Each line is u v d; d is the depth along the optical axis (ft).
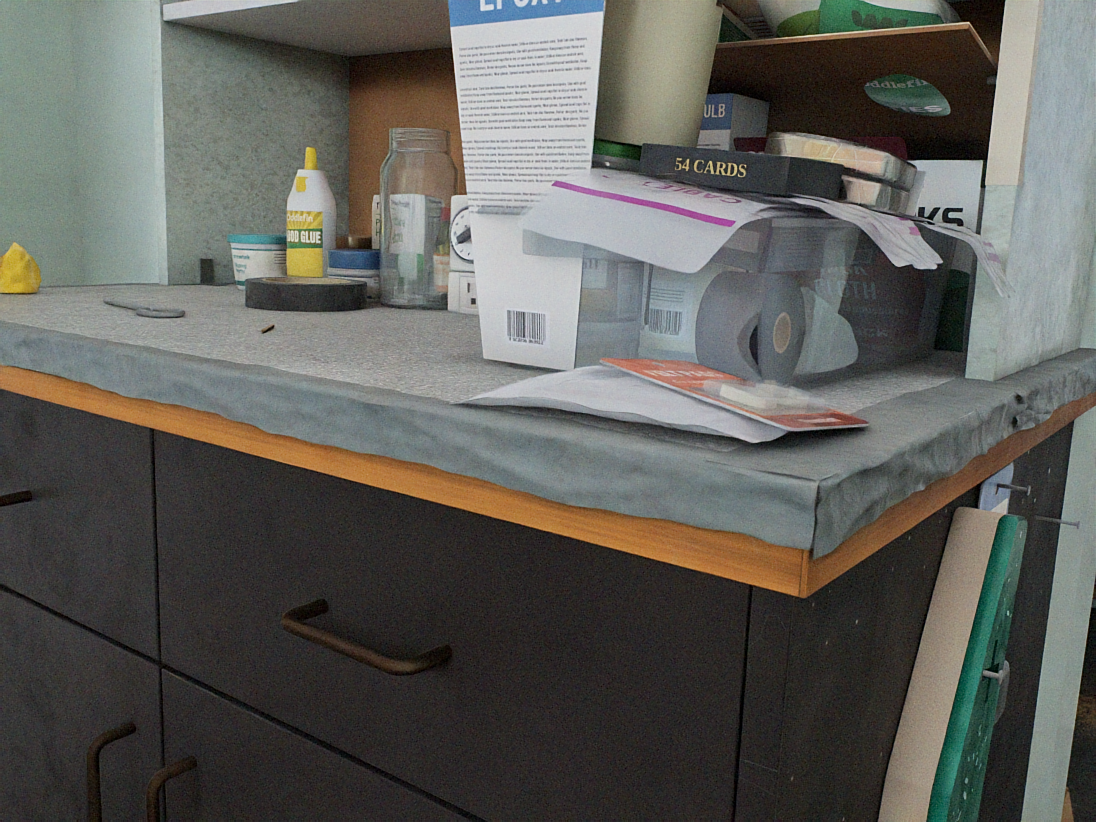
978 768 1.903
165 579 2.277
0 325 2.419
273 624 2.060
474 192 2.018
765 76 2.311
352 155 4.391
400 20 3.473
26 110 5.536
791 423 1.392
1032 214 2.168
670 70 1.911
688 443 1.411
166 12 3.624
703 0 1.896
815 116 2.547
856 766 1.684
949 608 1.874
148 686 2.376
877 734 1.753
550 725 1.651
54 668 2.642
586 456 1.420
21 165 5.555
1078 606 3.013
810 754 1.497
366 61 4.273
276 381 1.809
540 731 1.665
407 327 2.711
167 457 2.213
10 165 5.509
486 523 1.680
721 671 1.447
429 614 1.787
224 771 2.230
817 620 1.443
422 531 1.772
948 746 1.780
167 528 2.247
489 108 1.956
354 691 1.934
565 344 1.959
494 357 2.072
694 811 1.504
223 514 2.116
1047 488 2.667
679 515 1.339
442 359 2.138
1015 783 2.897
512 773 1.714
